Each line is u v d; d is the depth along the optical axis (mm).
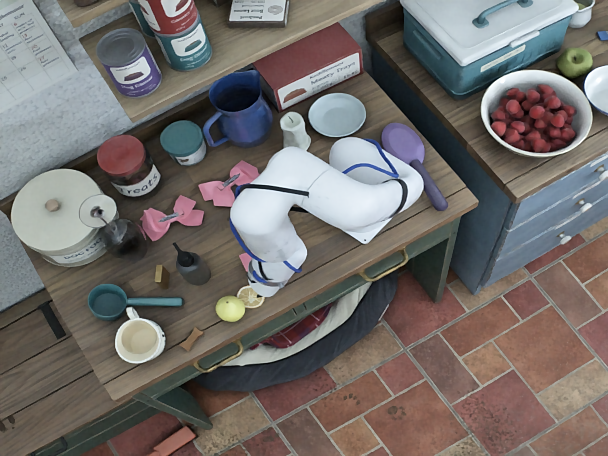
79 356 1980
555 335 2447
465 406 2370
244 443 2337
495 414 2358
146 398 1714
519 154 1624
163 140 1633
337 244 1618
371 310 2337
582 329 2452
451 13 1611
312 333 2353
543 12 1609
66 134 1564
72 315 1569
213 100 1583
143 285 1591
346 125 1715
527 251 2237
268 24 1322
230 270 1601
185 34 1207
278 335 2329
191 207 1637
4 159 1513
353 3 1349
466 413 2362
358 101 1715
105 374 1522
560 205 1957
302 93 1711
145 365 1529
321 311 2330
